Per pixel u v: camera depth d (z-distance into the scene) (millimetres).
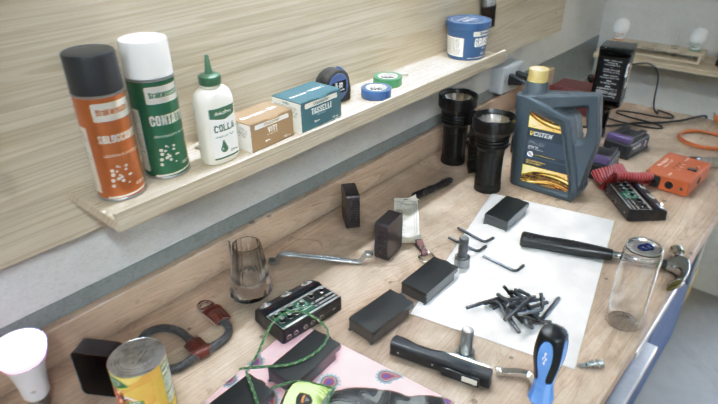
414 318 1004
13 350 764
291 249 1193
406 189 1420
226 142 875
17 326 863
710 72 1980
